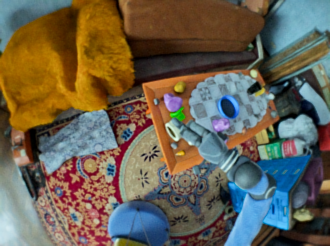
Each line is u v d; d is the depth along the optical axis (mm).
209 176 1251
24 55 490
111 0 751
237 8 752
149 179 1136
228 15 791
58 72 680
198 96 904
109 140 1144
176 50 1057
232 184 1165
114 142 1149
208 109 889
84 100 786
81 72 663
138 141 1224
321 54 616
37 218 683
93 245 773
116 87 897
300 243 329
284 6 1317
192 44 1017
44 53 563
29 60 528
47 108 750
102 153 1119
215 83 977
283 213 540
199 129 341
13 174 746
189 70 1196
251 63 1633
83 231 811
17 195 677
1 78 443
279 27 1699
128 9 614
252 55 1473
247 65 1654
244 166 279
